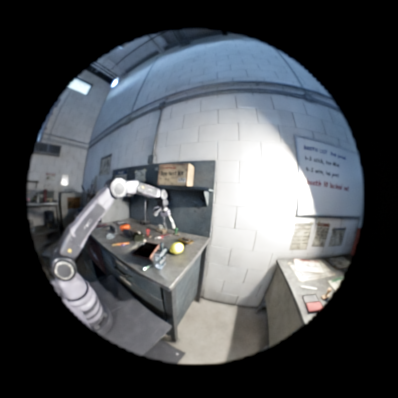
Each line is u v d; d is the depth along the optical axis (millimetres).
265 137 832
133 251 621
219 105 976
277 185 812
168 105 1220
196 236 1028
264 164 851
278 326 293
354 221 408
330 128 511
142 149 1365
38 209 1056
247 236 908
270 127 805
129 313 302
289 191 770
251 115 864
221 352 333
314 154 640
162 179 999
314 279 379
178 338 489
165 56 1350
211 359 267
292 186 759
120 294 403
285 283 508
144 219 1236
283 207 792
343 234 480
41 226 1053
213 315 794
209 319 740
